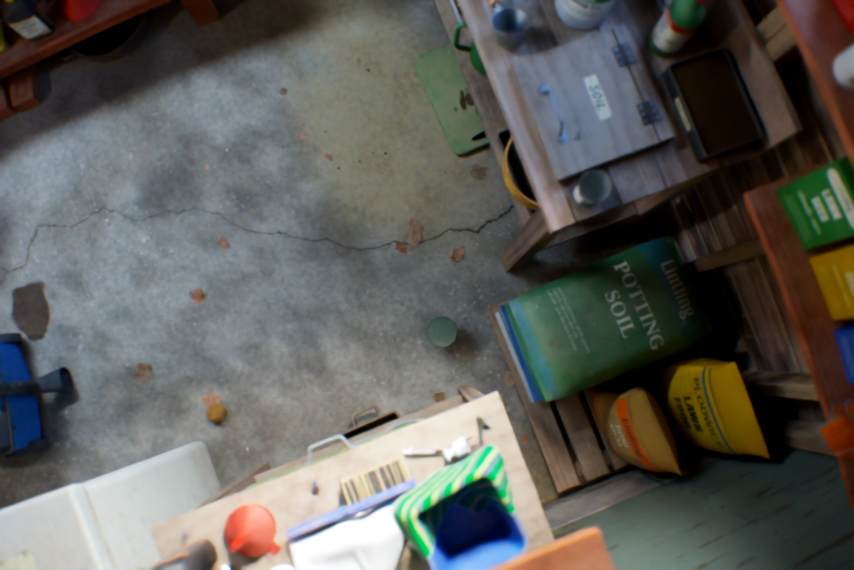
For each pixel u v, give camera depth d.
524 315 1.784
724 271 1.892
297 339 2.102
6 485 2.029
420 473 1.287
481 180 2.164
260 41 2.195
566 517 1.869
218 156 2.153
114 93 2.165
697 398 1.724
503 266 2.142
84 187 2.132
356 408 2.085
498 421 1.301
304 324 2.107
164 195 2.136
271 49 2.193
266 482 1.290
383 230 2.143
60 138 2.146
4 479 2.031
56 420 2.056
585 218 1.284
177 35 2.190
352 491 1.248
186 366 2.085
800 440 1.607
